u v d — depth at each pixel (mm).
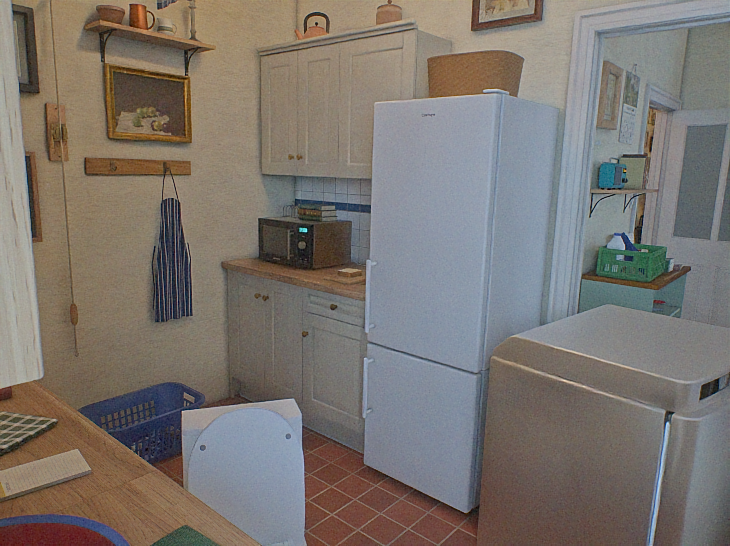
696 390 1445
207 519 919
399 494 2549
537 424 1750
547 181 2496
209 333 3380
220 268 3374
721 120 4266
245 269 3214
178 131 3015
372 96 2816
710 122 4317
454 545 2212
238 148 3350
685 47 4509
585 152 2473
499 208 2174
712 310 4471
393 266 2442
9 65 230
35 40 2414
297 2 3526
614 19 2304
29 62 2411
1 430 1185
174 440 2806
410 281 2390
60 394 2750
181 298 3145
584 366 1626
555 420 1701
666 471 1470
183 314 3192
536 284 2568
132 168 2849
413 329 2412
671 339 1802
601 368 1588
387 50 2724
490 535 1940
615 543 1598
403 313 2438
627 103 3529
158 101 2903
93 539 701
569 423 1666
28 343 251
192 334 3288
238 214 3419
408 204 2346
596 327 1919
